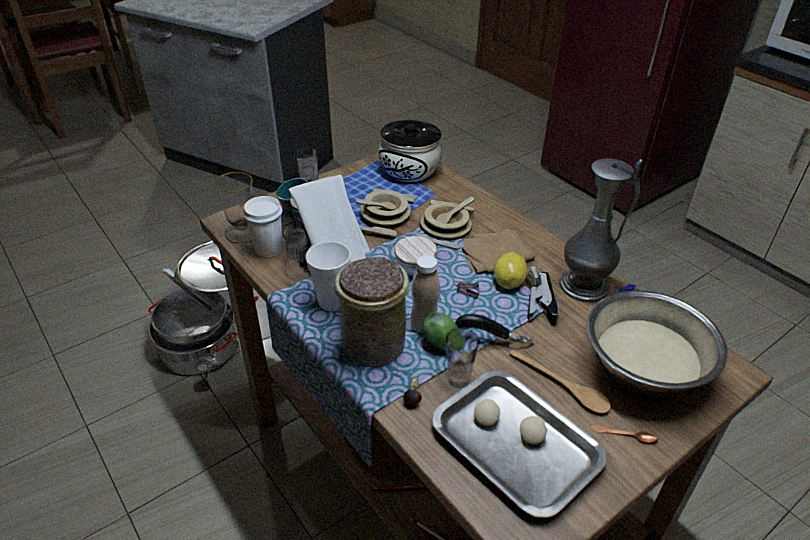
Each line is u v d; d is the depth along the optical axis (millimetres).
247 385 2351
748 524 1958
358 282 1221
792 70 2427
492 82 4366
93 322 2589
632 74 2804
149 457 2117
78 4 5059
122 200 3251
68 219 3122
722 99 3136
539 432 1155
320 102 3294
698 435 1195
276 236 1551
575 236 1435
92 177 3411
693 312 1301
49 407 2268
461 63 4605
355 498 2012
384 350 1279
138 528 1931
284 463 2105
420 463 1145
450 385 1280
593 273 1408
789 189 2588
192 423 2222
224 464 2100
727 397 1264
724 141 2729
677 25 2560
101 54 3612
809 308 2691
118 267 2851
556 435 1191
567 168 3326
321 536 1917
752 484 2062
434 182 1848
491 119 3955
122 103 3807
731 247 2938
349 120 3930
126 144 3680
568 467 1140
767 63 2476
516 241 1603
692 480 1497
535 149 3680
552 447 1171
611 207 1351
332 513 1973
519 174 3474
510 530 1051
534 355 1343
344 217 1518
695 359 1280
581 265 1407
